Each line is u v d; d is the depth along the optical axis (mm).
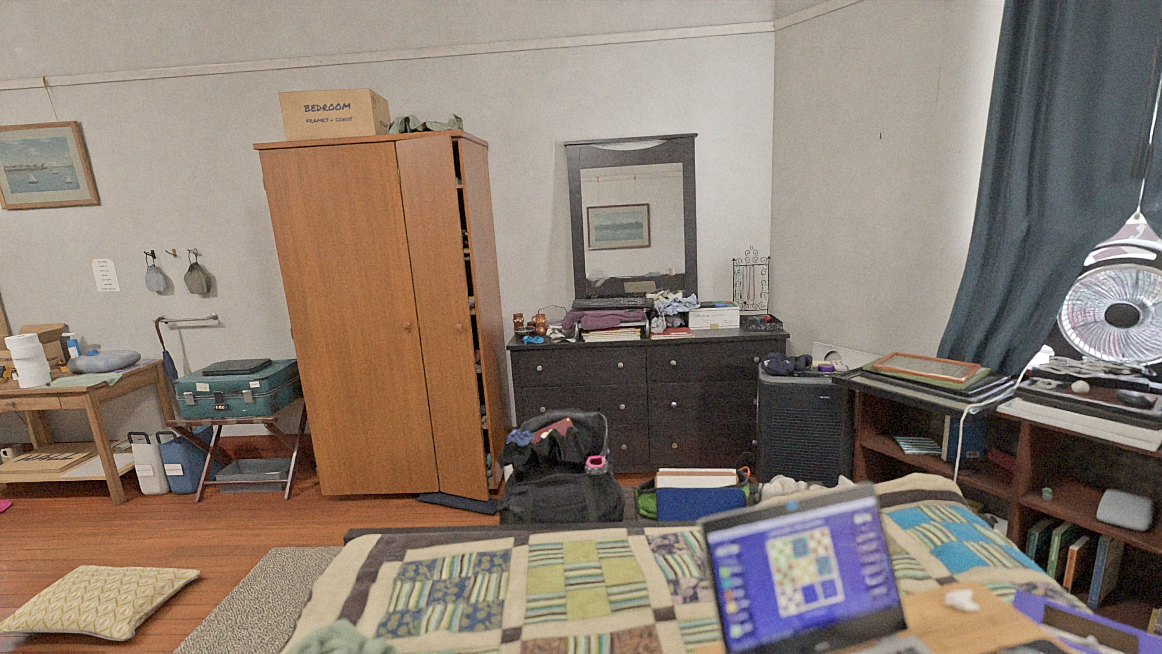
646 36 2994
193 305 3503
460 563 1555
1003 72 2057
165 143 3271
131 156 3300
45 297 3540
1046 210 2016
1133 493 1918
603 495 1829
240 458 3724
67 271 3491
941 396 2041
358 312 2823
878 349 2772
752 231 3223
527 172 3208
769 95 3046
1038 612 1139
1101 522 1781
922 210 2482
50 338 3436
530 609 1364
